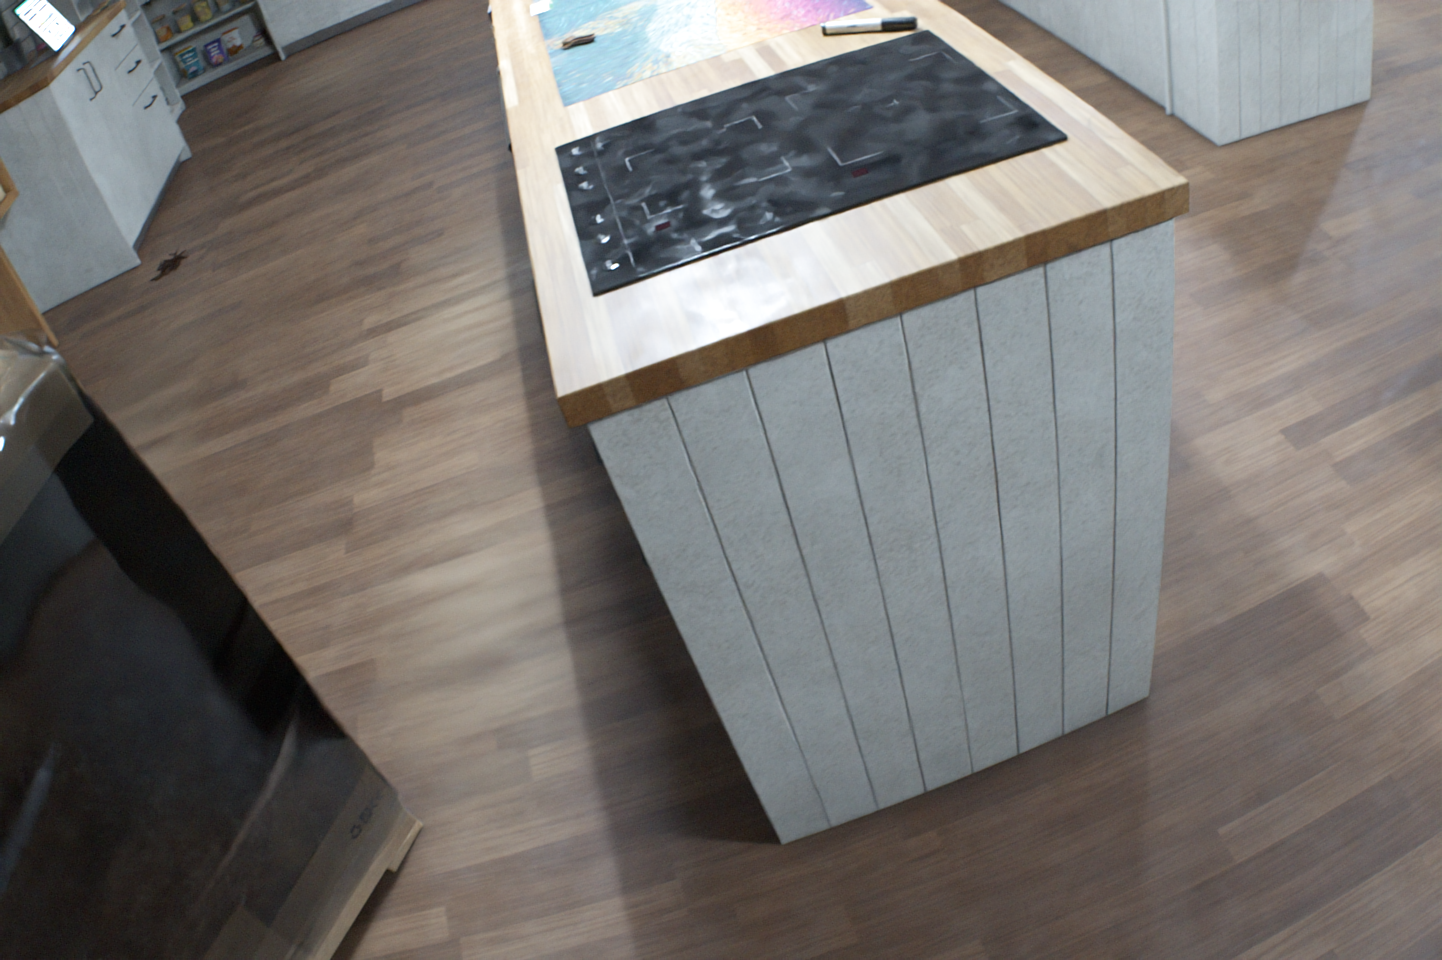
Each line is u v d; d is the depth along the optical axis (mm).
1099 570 1322
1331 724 1424
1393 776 1320
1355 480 1766
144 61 4390
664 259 1070
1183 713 1523
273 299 3281
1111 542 1295
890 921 1386
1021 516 1216
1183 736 1493
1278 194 2490
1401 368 1940
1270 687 1509
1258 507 1786
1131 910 1302
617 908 1489
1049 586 1311
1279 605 1619
